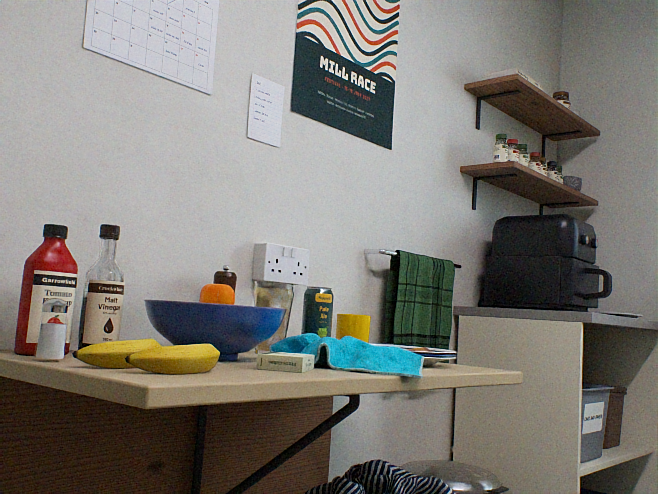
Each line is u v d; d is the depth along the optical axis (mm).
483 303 2369
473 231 2324
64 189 1210
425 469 1786
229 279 1406
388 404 1935
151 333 1341
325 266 1739
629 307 2608
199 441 1375
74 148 1226
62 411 1179
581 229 2160
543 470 1962
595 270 2157
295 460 1614
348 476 1483
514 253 2205
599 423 2128
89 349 894
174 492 1352
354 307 1826
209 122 1460
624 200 2668
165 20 1378
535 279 2152
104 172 1270
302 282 1614
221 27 1491
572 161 2821
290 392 914
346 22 1817
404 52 2026
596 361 2628
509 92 2278
